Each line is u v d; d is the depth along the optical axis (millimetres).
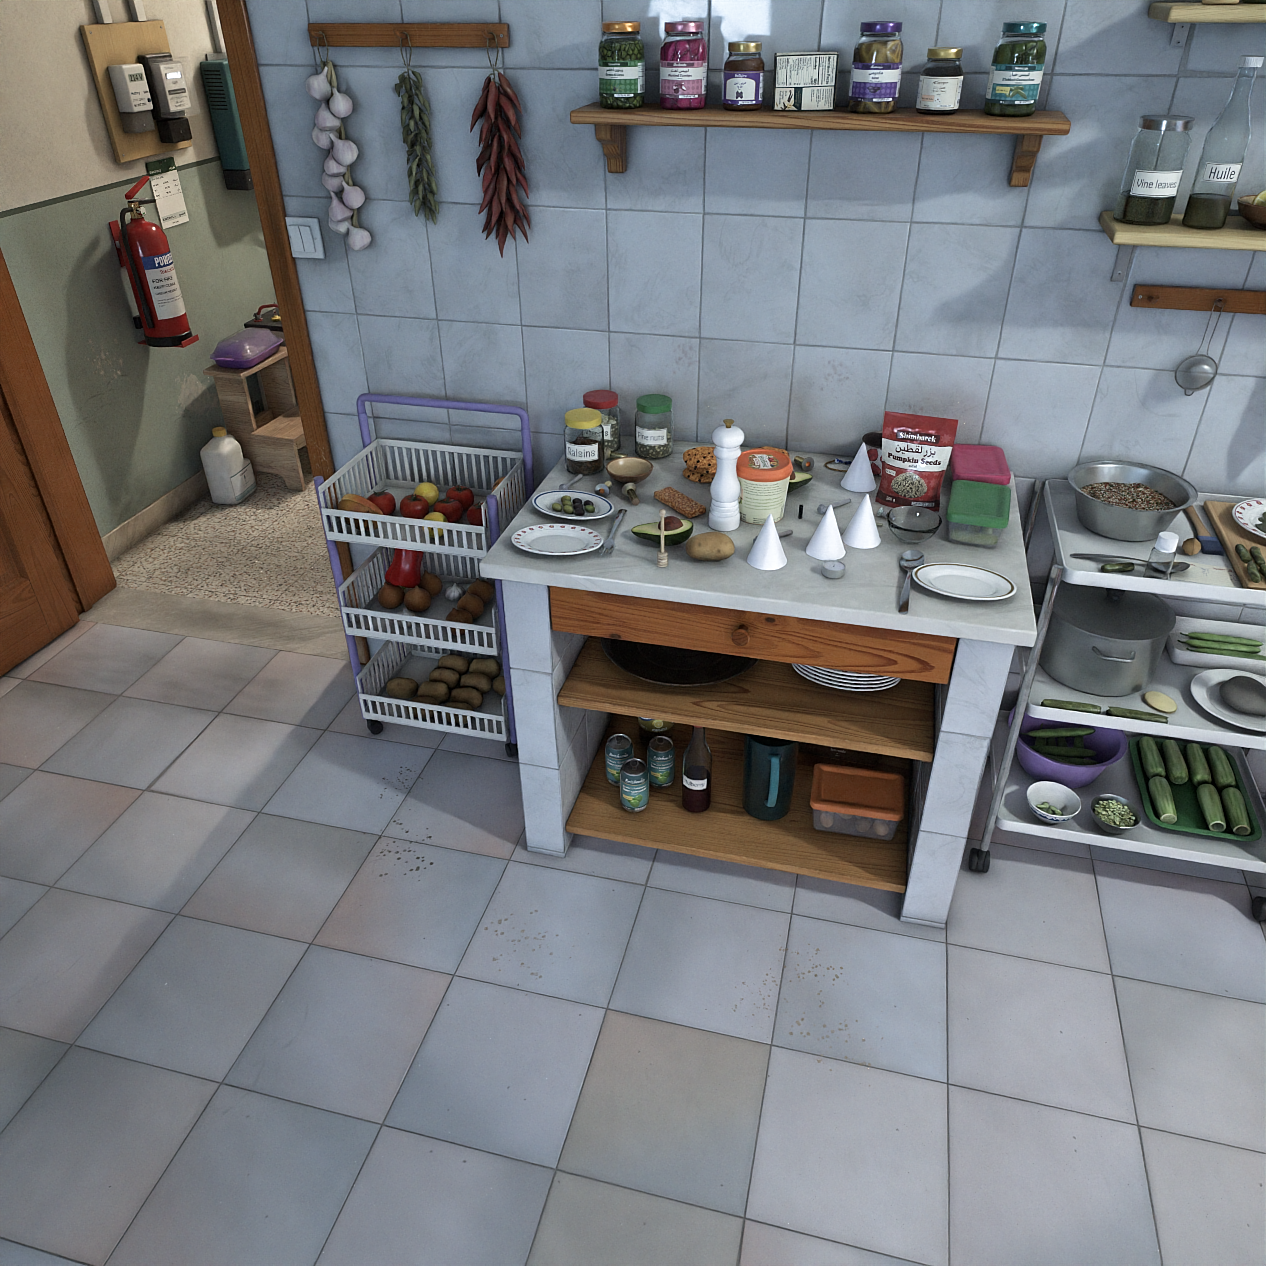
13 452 2746
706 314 2085
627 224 2026
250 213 3891
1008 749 1988
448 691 2577
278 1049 1844
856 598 1677
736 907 2116
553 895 2147
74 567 3051
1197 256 1805
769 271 2006
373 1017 1899
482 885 2173
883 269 1950
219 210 3713
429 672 2703
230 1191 1629
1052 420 2026
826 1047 1839
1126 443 2014
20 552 2819
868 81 1683
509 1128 1715
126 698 2748
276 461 3804
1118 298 1875
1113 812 2091
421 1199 1616
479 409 2262
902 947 2025
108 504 3363
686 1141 1693
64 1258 1547
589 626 1868
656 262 2053
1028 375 1990
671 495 1981
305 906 2127
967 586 1698
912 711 1949
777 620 1757
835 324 2030
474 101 1971
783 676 2050
